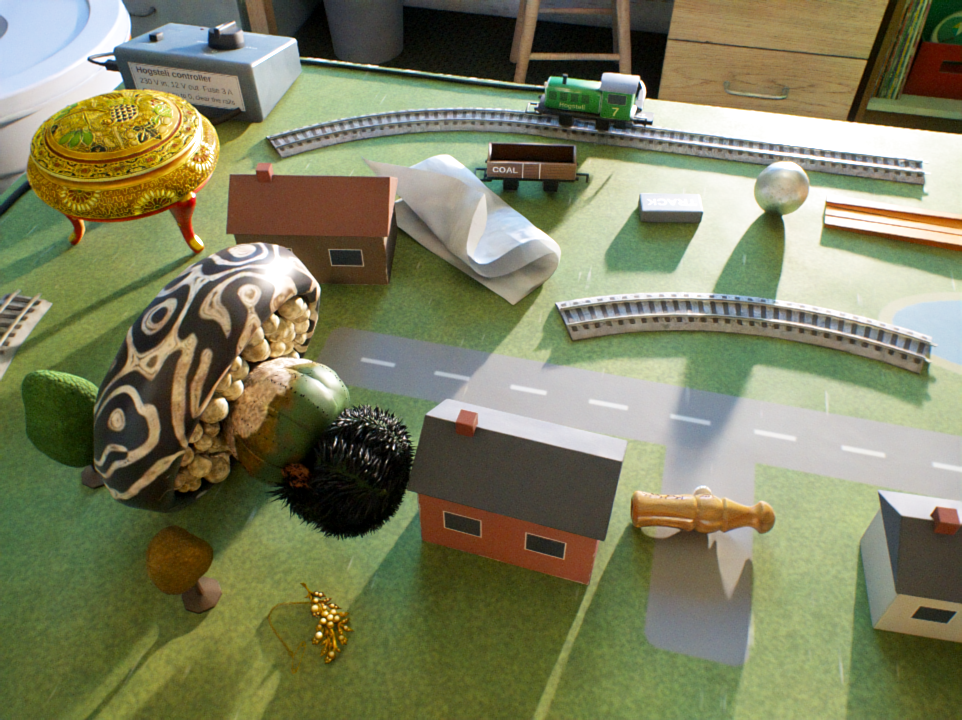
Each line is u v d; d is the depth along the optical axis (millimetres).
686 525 484
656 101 826
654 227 692
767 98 1855
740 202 714
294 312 461
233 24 801
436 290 642
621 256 667
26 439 547
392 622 459
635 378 579
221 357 403
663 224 694
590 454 437
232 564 484
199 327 400
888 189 724
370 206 609
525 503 440
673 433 546
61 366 591
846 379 577
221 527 501
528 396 569
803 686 434
